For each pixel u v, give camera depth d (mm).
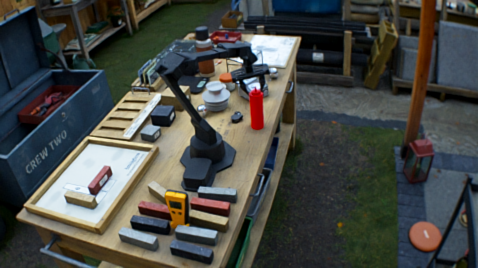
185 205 1118
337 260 1876
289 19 3405
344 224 2066
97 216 1289
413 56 2849
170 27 5496
